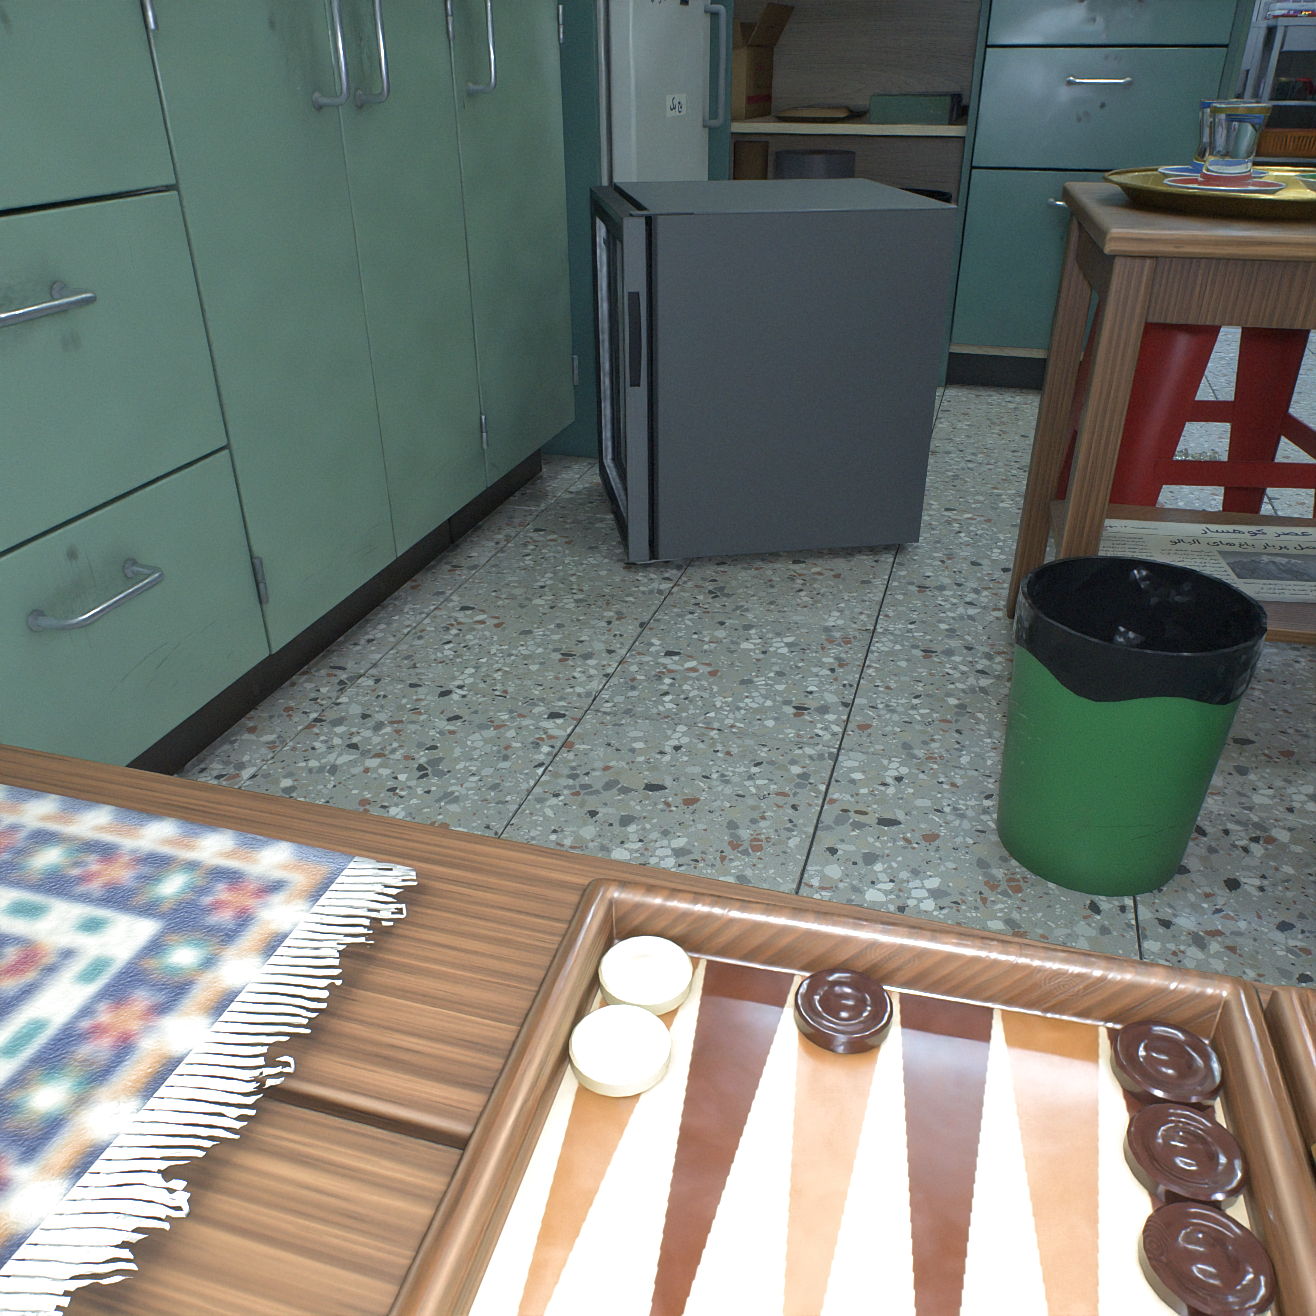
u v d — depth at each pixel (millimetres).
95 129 884
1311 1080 286
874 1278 258
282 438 1174
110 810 419
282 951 353
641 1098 303
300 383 1191
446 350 1495
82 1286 263
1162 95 2190
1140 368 1449
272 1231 276
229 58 1019
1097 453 1036
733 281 1472
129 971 345
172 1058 315
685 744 1242
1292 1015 304
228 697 1258
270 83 1078
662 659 1417
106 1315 257
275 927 363
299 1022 333
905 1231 268
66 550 915
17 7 803
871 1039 315
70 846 400
